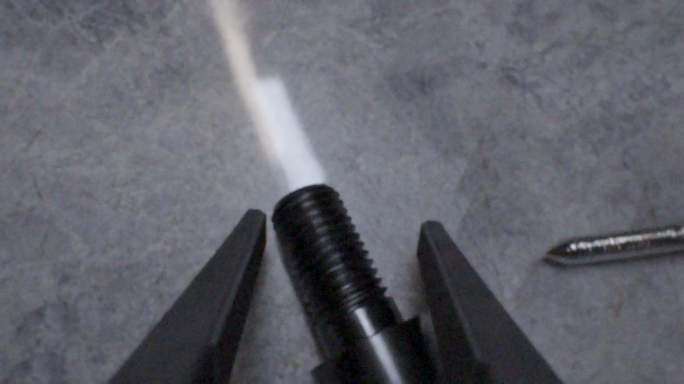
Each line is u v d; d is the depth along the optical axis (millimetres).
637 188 134
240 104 135
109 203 123
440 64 144
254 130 132
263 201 126
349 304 95
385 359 85
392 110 137
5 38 137
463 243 125
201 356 61
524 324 119
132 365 58
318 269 99
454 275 85
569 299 122
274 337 114
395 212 127
